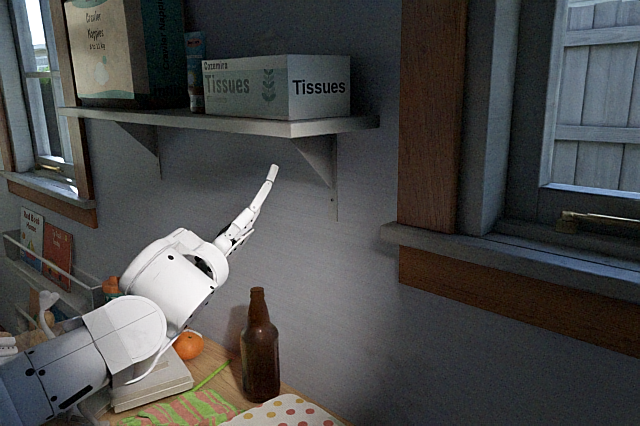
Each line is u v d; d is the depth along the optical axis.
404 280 0.782
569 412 0.656
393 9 0.725
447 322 0.761
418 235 0.719
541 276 0.605
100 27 1.051
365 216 0.835
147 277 0.613
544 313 0.636
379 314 0.854
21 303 2.253
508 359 0.702
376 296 0.851
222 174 1.102
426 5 0.668
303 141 0.807
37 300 2.189
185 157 1.195
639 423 0.600
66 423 0.946
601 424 0.631
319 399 1.011
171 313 0.614
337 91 0.738
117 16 0.998
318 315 0.966
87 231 1.723
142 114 0.923
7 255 2.184
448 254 0.689
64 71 1.550
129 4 0.975
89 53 1.106
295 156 0.927
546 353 0.662
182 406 0.975
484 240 0.683
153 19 0.998
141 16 0.981
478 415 0.754
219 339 1.243
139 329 0.574
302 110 0.703
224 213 1.125
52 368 0.526
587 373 0.630
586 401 0.638
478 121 0.665
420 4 0.674
